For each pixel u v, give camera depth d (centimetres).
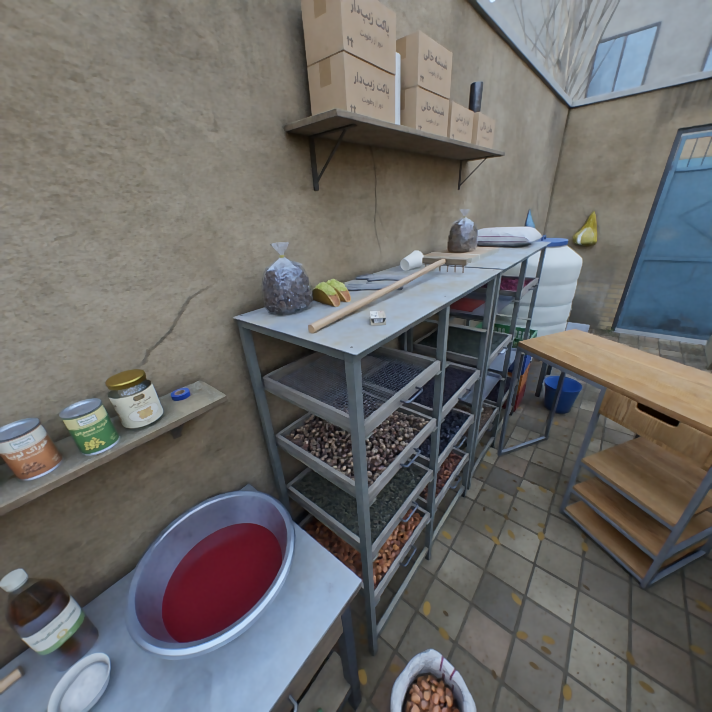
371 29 98.2
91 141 69.0
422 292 116.9
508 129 254.3
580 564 169.7
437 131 141.4
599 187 399.6
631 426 147.4
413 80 122.8
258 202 102.3
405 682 103.6
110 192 73.4
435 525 194.6
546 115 325.1
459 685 102.8
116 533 92.9
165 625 81.6
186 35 77.6
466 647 141.2
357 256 147.0
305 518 159.1
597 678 130.2
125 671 76.5
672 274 392.2
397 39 121.3
